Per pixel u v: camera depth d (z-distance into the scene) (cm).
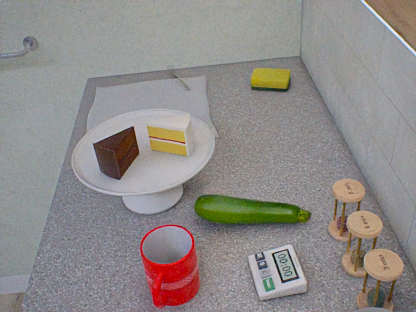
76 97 138.9
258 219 80.9
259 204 81.3
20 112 140.6
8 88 135.7
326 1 103.2
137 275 76.3
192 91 122.9
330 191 88.3
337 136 102.1
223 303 70.6
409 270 72.6
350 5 88.2
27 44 125.6
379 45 76.5
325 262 75.1
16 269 181.4
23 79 134.3
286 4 126.4
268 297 69.9
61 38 127.9
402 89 69.7
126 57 132.4
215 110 114.9
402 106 70.3
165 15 126.0
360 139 90.6
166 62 134.1
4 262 178.7
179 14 126.1
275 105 114.4
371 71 81.2
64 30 126.6
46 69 133.0
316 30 113.9
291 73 126.8
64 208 90.8
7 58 130.2
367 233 66.6
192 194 90.9
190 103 118.1
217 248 79.4
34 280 77.2
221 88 123.4
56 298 74.0
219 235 81.8
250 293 71.7
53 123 143.6
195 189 92.0
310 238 79.4
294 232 80.8
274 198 88.1
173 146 82.5
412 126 67.7
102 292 74.1
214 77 128.7
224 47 132.6
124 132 79.7
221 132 107.1
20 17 123.7
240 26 129.2
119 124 93.2
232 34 130.4
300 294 70.8
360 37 84.7
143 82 129.2
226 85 124.5
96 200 91.9
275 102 115.5
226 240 80.7
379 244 77.2
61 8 123.0
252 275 73.3
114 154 76.0
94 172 81.4
